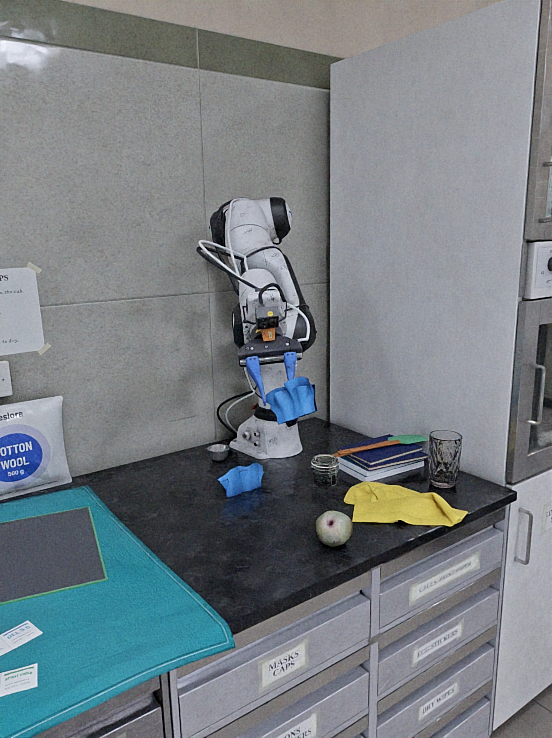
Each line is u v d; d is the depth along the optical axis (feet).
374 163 5.426
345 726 4.046
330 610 3.853
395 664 4.255
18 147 4.464
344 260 5.949
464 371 4.957
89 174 4.803
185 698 3.177
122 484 4.981
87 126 4.728
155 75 4.975
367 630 3.996
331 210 5.994
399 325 5.475
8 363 4.604
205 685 3.244
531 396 4.689
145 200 5.116
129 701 2.970
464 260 4.792
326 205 6.288
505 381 4.651
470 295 4.796
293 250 6.138
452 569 4.468
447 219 4.866
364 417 6.059
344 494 4.705
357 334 5.957
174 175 5.230
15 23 4.309
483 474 4.957
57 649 2.987
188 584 3.531
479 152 4.535
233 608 3.295
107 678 2.783
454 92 4.634
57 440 4.868
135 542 4.023
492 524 4.692
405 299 5.368
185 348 5.600
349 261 5.892
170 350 5.511
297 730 3.755
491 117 4.410
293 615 3.551
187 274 5.475
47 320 4.812
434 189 4.927
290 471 5.183
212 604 3.335
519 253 4.391
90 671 2.826
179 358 5.581
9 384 4.634
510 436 4.705
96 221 4.902
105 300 5.065
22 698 2.670
